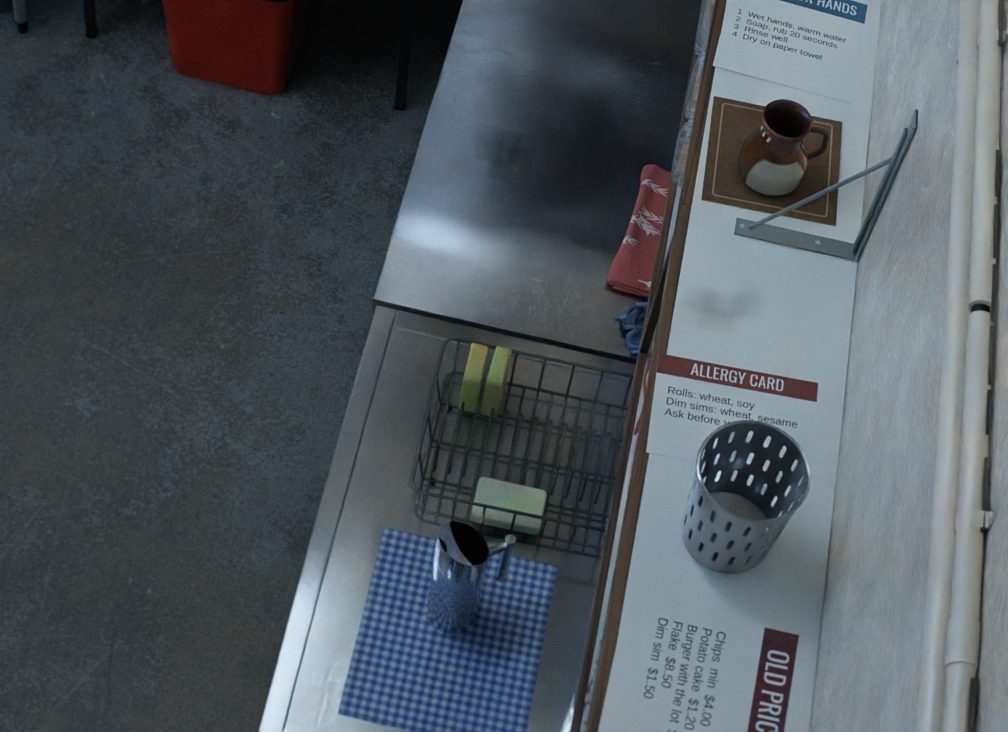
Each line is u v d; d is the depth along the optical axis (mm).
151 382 4102
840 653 1962
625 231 3530
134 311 4215
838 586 2069
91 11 4638
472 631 2936
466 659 2901
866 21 2778
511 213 3504
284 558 3891
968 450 1535
